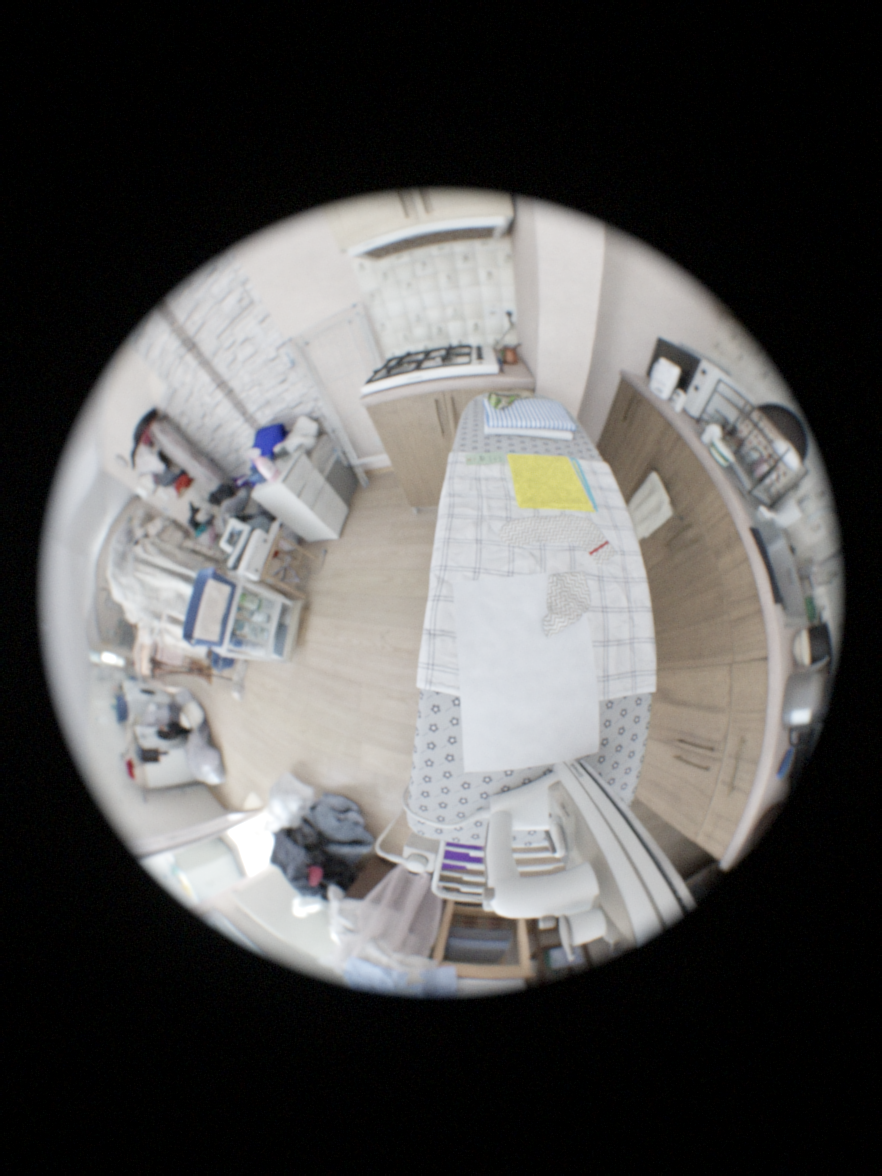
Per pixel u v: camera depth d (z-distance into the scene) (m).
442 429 0.829
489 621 0.316
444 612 0.327
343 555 1.543
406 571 1.391
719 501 0.307
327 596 1.453
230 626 0.892
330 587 1.472
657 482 0.592
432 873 0.672
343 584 1.456
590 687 0.254
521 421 0.397
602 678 0.254
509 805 0.194
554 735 0.244
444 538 0.374
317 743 1.114
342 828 0.726
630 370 0.534
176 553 0.819
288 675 1.312
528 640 0.296
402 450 0.965
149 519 3.116
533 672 0.280
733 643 0.271
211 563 1.109
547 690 0.267
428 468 1.076
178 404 0.502
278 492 1.034
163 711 1.114
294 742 1.135
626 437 0.778
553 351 0.396
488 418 0.425
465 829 0.212
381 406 0.716
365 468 1.747
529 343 0.467
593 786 0.146
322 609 1.426
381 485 1.723
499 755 0.250
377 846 0.220
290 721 1.193
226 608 0.887
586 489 0.351
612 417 0.847
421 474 1.125
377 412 0.746
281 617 1.433
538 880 0.066
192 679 1.557
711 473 0.303
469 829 0.211
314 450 1.211
